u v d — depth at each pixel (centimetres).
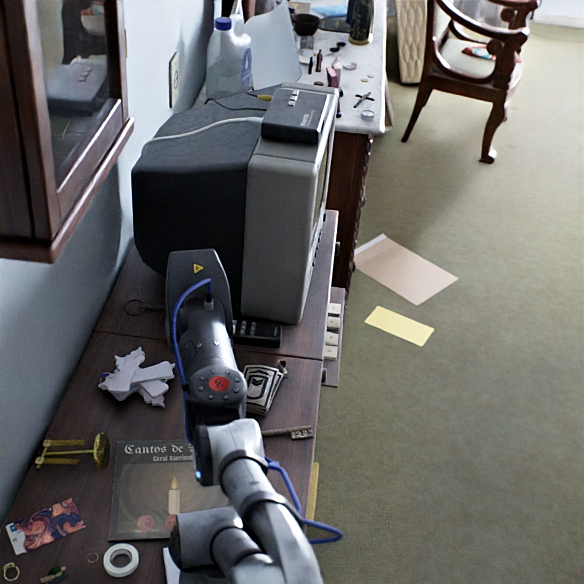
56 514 114.5
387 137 396.0
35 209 78.5
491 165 380.3
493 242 325.2
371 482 220.4
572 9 556.1
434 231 328.5
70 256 133.3
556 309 291.7
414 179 363.1
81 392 134.6
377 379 254.1
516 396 252.8
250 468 76.3
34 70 70.6
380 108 226.2
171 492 118.8
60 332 132.9
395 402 246.4
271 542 67.7
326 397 245.8
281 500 70.6
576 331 282.1
